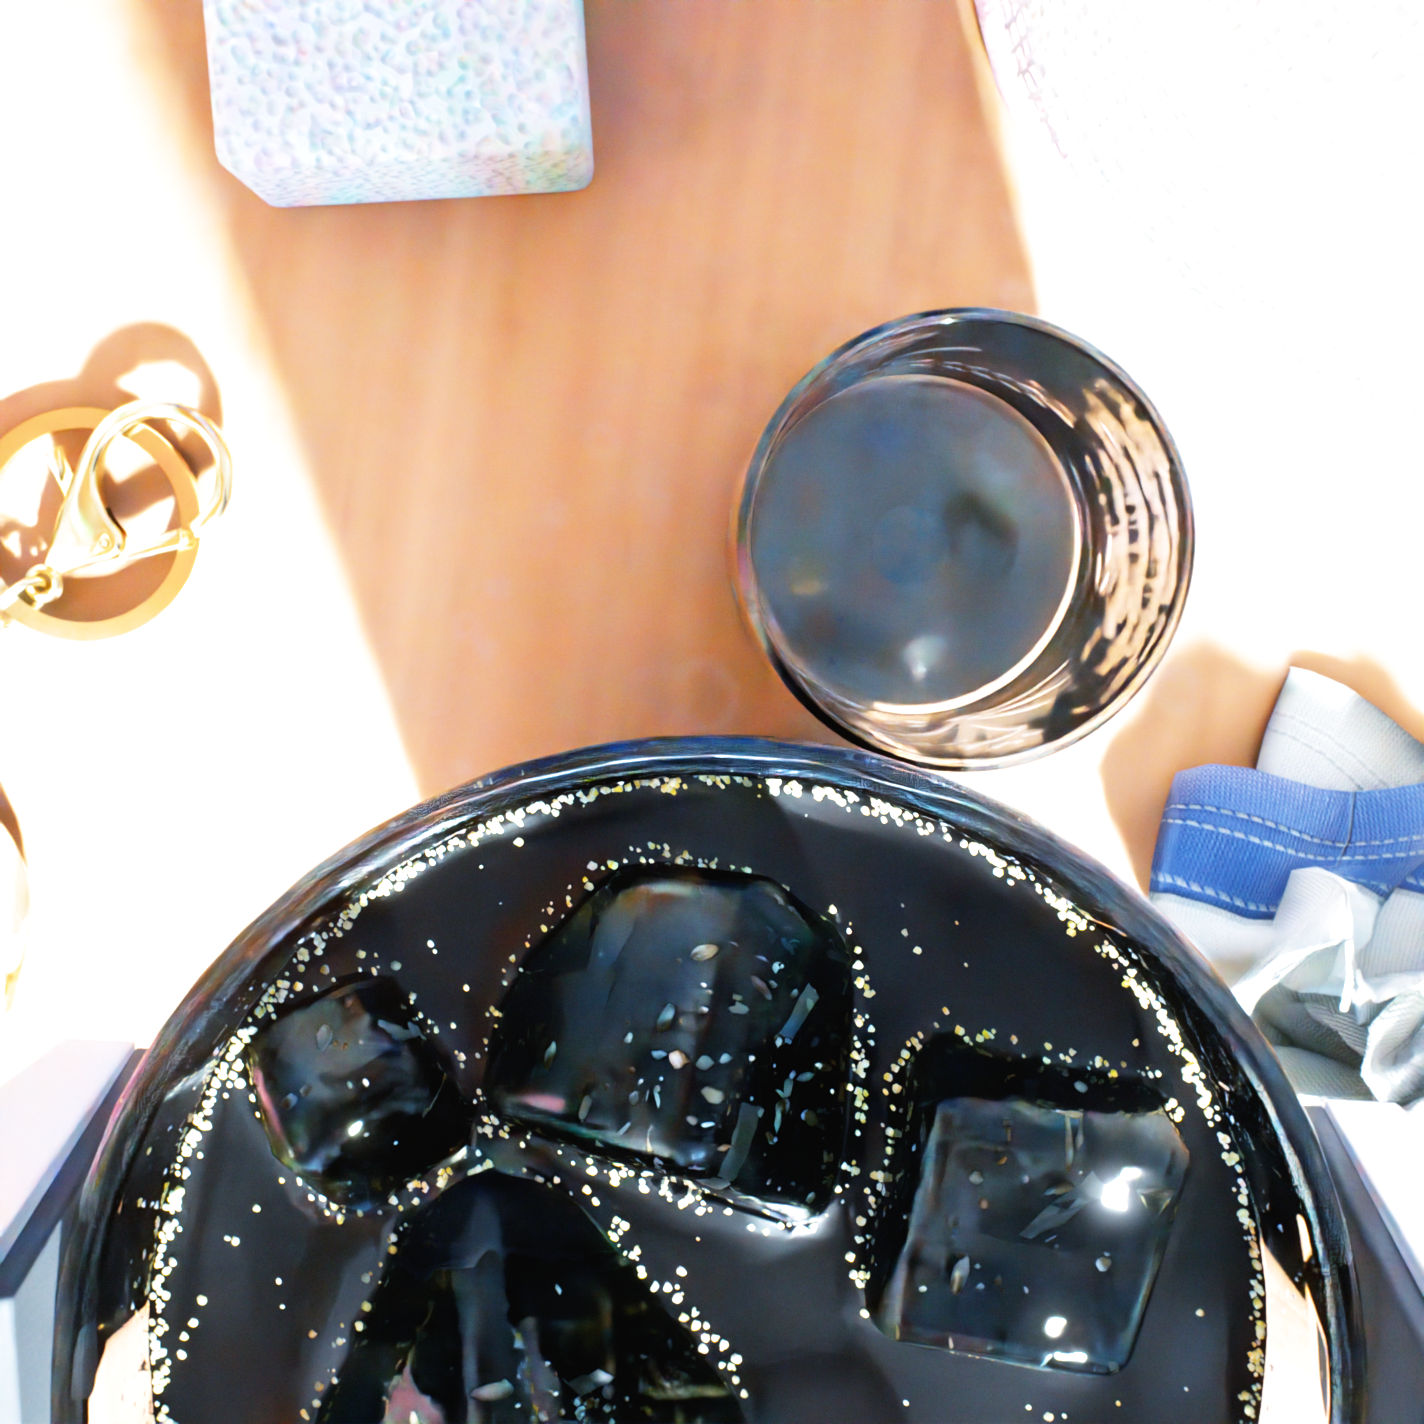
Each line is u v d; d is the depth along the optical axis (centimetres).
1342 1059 28.4
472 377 27.7
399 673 28.0
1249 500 28.0
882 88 27.5
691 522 27.9
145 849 28.2
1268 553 28.1
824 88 27.5
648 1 27.4
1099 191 26.2
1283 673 28.2
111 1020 28.3
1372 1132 14.9
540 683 28.1
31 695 28.0
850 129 27.6
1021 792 28.3
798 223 27.6
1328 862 27.8
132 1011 28.3
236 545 27.9
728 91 27.5
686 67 27.5
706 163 27.6
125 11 27.3
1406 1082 26.1
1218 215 27.7
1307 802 27.6
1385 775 28.1
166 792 28.1
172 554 27.9
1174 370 27.9
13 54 27.4
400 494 27.9
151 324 27.6
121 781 28.1
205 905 28.2
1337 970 27.2
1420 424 27.4
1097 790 28.3
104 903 28.2
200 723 28.1
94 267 27.6
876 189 27.6
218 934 28.3
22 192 27.5
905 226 27.7
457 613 28.0
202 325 27.7
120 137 27.5
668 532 27.9
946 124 27.6
